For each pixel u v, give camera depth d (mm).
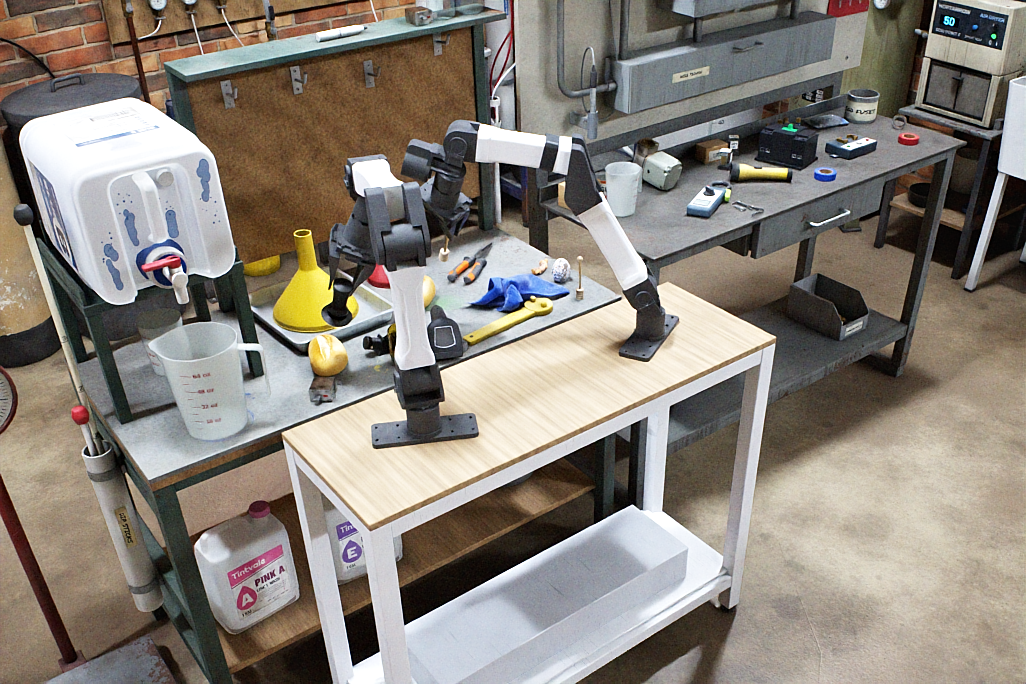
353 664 2472
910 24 4069
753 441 2263
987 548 2783
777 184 2759
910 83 4516
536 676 2240
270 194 2262
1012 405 3360
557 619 2244
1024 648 2481
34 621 2609
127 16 3610
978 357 3616
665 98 2667
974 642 2501
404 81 2337
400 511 1667
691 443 2918
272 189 2259
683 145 2927
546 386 1977
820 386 3475
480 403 1930
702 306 2240
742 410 2238
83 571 2765
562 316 2286
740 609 2604
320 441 1834
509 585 2336
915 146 2987
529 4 2394
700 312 2217
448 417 1874
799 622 2564
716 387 3090
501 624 2235
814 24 2893
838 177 2792
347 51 2217
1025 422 3278
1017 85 3510
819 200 2706
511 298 2270
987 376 3511
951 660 2454
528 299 2336
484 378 2005
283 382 2069
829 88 3292
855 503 2951
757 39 2778
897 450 3163
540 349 2097
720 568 2517
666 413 2523
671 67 2628
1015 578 2684
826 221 2707
